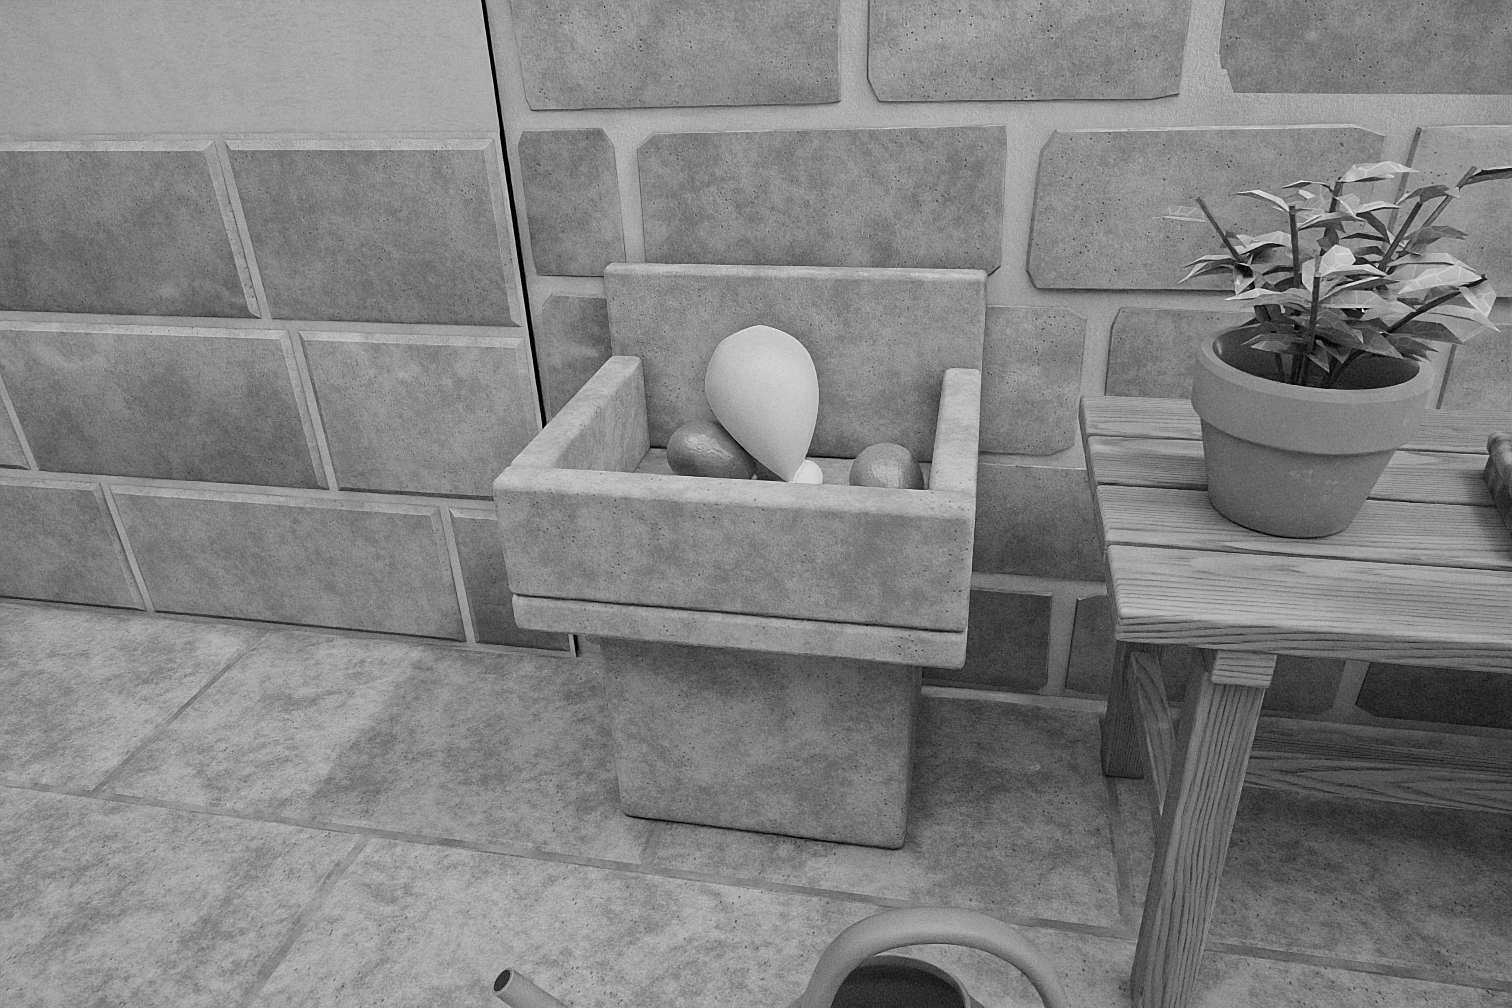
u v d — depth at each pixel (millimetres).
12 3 1172
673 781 1127
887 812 1086
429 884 1100
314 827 1182
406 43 1104
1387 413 715
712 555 896
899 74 1027
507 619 1436
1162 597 729
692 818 1147
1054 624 1289
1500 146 951
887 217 1093
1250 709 754
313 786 1237
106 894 1102
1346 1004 939
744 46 1043
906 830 1142
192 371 1347
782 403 1055
